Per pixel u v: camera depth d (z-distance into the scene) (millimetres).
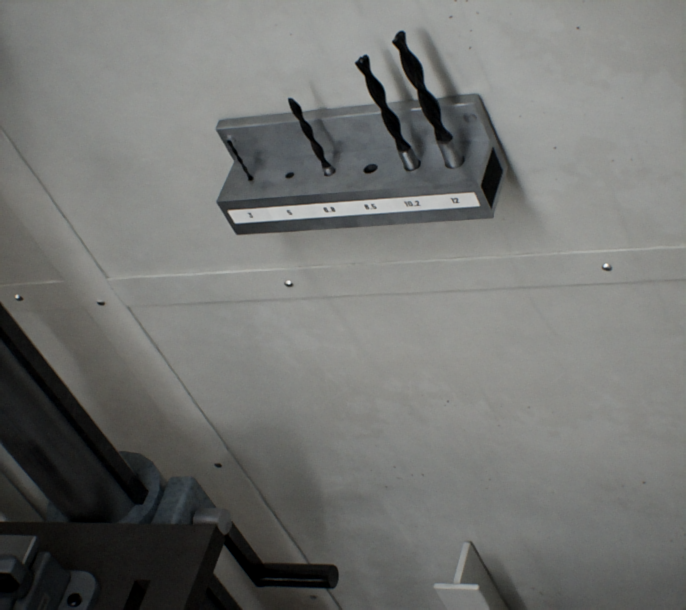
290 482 1545
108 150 1233
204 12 1097
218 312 1360
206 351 1409
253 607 1767
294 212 1152
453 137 1088
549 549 1525
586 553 1514
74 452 1324
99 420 1541
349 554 1625
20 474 1662
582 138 1103
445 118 1103
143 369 1448
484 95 1094
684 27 1008
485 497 1482
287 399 1436
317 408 1436
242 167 1161
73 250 1335
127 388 1486
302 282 1296
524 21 1035
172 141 1207
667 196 1126
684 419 1318
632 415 1331
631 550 1491
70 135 1230
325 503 1559
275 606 1752
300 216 1154
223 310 1356
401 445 1449
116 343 1426
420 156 1121
